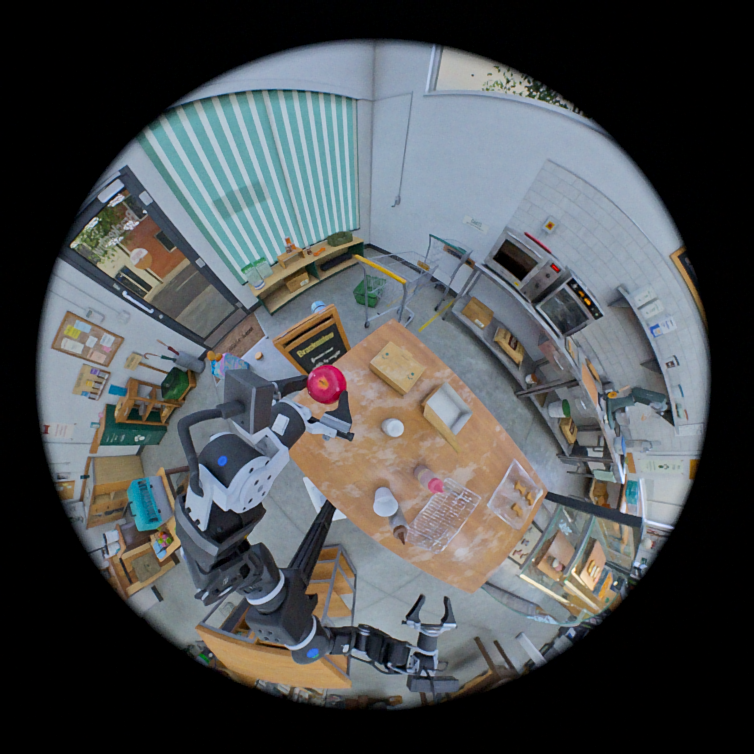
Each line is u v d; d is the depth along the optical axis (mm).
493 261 846
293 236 1343
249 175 449
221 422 1238
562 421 1087
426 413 384
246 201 641
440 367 586
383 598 619
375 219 1768
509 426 1349
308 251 1525
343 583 578
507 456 459
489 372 1574
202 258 743
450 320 1803
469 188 685
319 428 168
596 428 767
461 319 1546
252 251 1127
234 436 96
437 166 650
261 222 930
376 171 1006
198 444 1097
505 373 1582
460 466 455
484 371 1575
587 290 369
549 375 1313
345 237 1700
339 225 1617
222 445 77
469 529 355
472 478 436
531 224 561
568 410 950
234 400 79
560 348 710
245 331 1654
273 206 865
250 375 93
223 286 1160
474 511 385
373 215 1718
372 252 2325
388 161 818
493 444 480
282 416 138
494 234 907
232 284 1242
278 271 1461
